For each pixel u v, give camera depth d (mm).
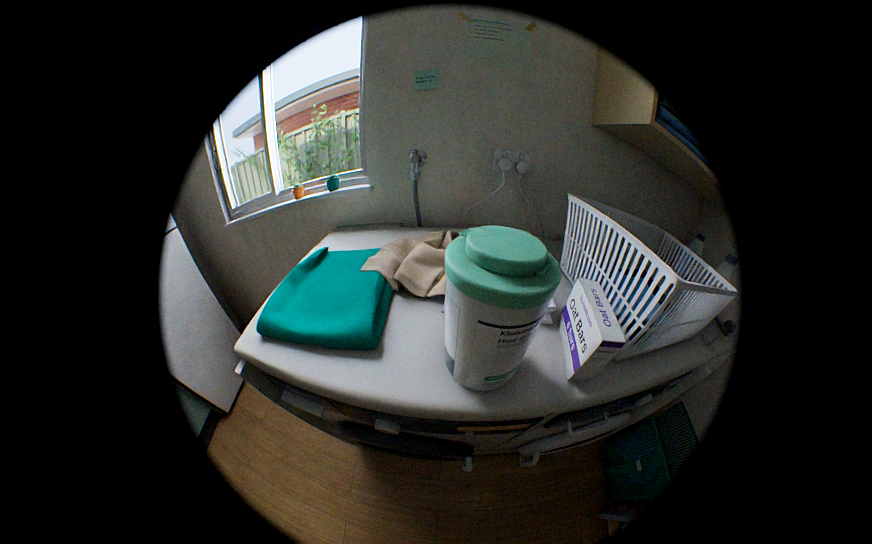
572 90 307
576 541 312
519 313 150
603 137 391
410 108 416
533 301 142
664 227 536
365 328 279
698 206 393
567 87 305
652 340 226
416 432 377
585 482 579
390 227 650
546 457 760
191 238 608
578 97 319
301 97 1373
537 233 681
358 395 233
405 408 231
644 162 392
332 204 630
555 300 391
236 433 568
